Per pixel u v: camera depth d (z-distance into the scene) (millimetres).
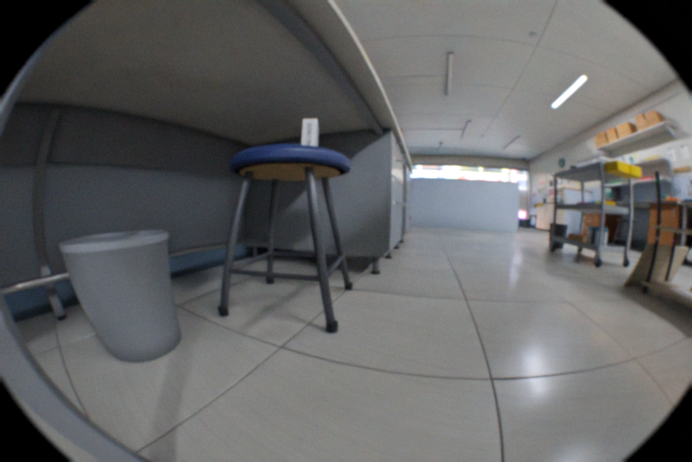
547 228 4188
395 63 2032
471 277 882
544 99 2011
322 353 384
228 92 459
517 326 431
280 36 250
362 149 870
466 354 354
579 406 120
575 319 389
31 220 194
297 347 401
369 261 1212
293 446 154
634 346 167
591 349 244
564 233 1591
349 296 700
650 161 906
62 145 222
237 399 229
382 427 194
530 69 1427
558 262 1075
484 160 6182
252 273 495
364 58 347
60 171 269
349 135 876
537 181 5191
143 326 259
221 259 1029
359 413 224
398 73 2284
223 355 340
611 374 142
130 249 243
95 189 416
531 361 283
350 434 182
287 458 131
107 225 481
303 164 456
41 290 219
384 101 576
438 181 3821
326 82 464
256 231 1119
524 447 96
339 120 751
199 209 878
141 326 256
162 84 320
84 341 221
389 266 1102
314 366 340
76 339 210
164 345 296
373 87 489
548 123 2763
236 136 860
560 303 510
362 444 163
